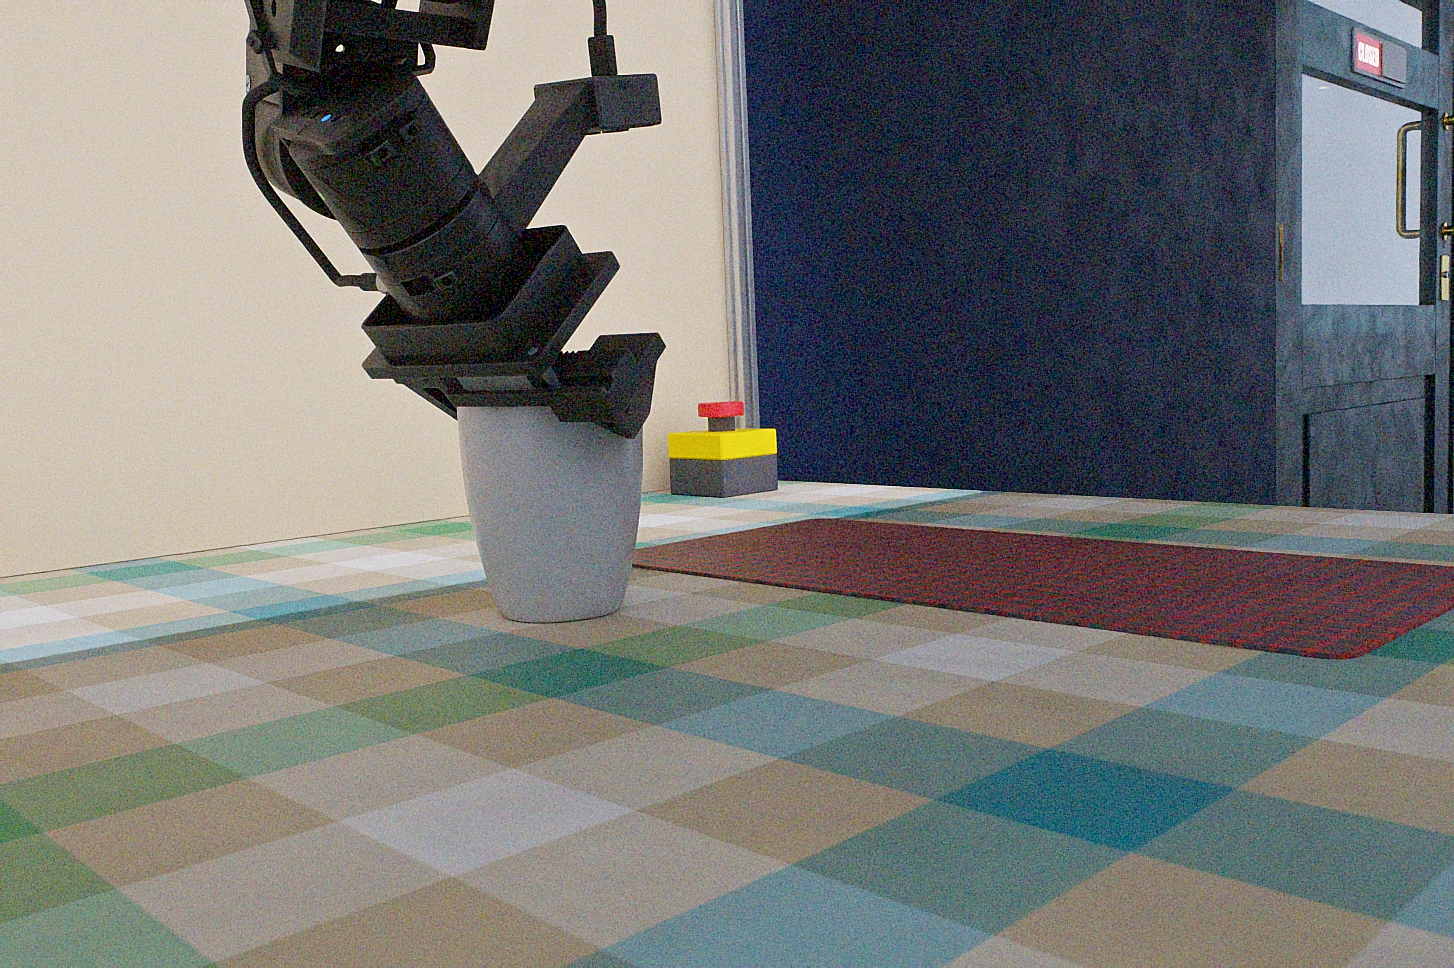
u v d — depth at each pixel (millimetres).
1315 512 818
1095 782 327
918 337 1545
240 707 440
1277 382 2294
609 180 1091
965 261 1607
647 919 257
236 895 278
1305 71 2397
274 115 517
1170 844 284
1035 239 1718
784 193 1370
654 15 1119
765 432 1089
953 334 1595
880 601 582
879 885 269
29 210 777
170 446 841
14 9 767
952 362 1596
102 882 289
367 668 491
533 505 545
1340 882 261
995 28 1633
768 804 321
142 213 823
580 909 263
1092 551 686
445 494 990
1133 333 1917
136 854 305
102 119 804
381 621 585
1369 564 612
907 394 1535
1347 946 233
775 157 1358
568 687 448
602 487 552
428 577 707
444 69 974
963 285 1606
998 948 238
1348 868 268
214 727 416
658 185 1130
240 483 876
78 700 460
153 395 832
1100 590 575
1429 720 368
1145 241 1931
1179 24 1980
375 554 809
